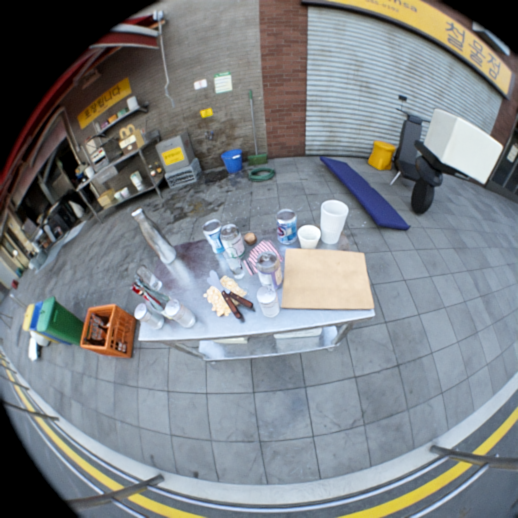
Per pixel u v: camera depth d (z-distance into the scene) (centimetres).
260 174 216.8
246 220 166.9
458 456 45.7
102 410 71.1
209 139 191.8
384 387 95.0
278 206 177.4
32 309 50.9
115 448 57.4
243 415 87.5
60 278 137.1
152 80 85.0
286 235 63.9
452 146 77.2
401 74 119.4
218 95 143.1
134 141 120.5
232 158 202.3
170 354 103.1
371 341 110.2
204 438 77.8
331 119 196.7
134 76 63.5
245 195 190.0
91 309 88.4
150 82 86.1
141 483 38.3
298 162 236.5
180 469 63.3
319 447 78.5
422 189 156.4
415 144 146.2
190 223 168.6
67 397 62.9
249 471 69.3
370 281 132.8
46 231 156.3
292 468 71.6
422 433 76.7
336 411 89.4
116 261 146.5
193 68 96.0
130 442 64.7
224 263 63.4
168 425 78.5
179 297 56.3
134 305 120.4
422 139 214.2
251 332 51.0
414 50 74.1
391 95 154.5
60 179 141.7
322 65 122.8
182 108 142.3
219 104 155.1
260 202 181.8
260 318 53.2
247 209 175.9
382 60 105.1
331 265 61.8
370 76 132.1
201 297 56.4
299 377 99.9
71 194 186.6
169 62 72.9
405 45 71.3
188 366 100.2
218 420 84.7
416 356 103.5
